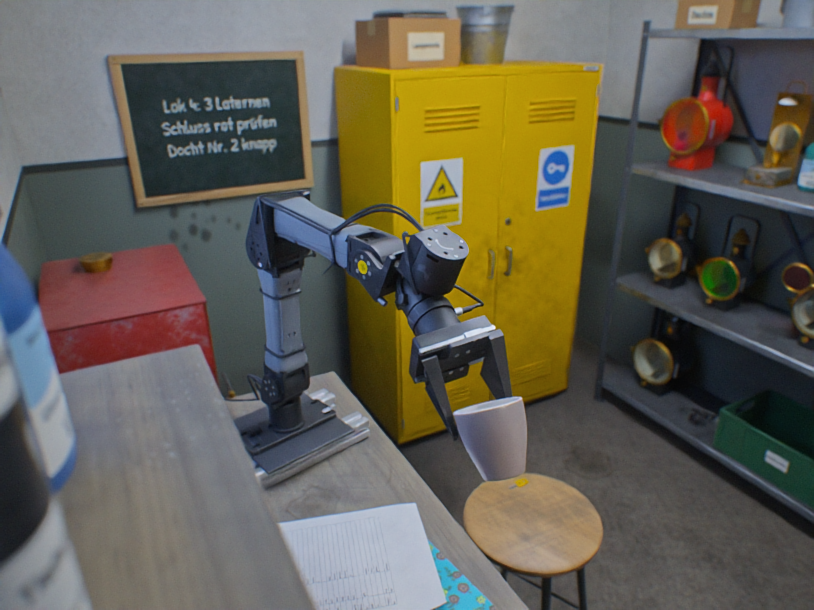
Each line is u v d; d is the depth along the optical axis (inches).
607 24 113.80
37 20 74.16
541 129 90.54
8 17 72.77
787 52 86.86
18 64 74.81
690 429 98.71
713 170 92.97
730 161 97.84
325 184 98.98
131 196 86.06
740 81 93.78
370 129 85.30
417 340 28.18
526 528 56.68
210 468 13.44
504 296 98.94
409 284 30.97
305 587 10.57
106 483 13.02
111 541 11.53
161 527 11.85
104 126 81.46
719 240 102.40
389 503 41.41
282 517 40.30
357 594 34.56
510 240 95.34
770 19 88.02
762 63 90.28
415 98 79.33
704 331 108.66
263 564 11.00
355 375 112.41
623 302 124.69
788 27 76.72
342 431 45.82
